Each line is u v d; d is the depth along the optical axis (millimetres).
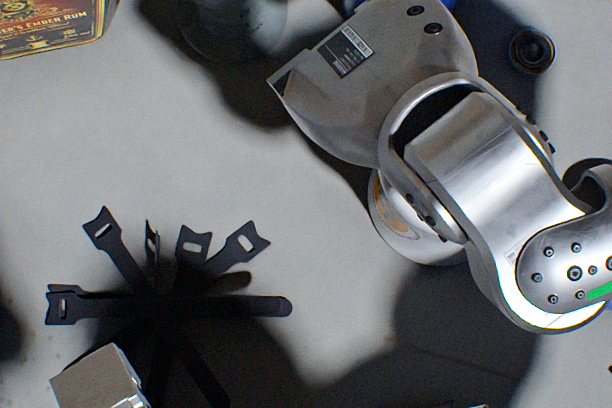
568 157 912
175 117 917
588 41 926
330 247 902
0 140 915
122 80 922
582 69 923
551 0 931
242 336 893
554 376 888
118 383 484
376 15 666
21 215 906
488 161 567
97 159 913
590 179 622
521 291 583
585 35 927
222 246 903
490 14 929
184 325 894
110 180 910
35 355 891
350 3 884
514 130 568
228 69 923
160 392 886
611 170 595
